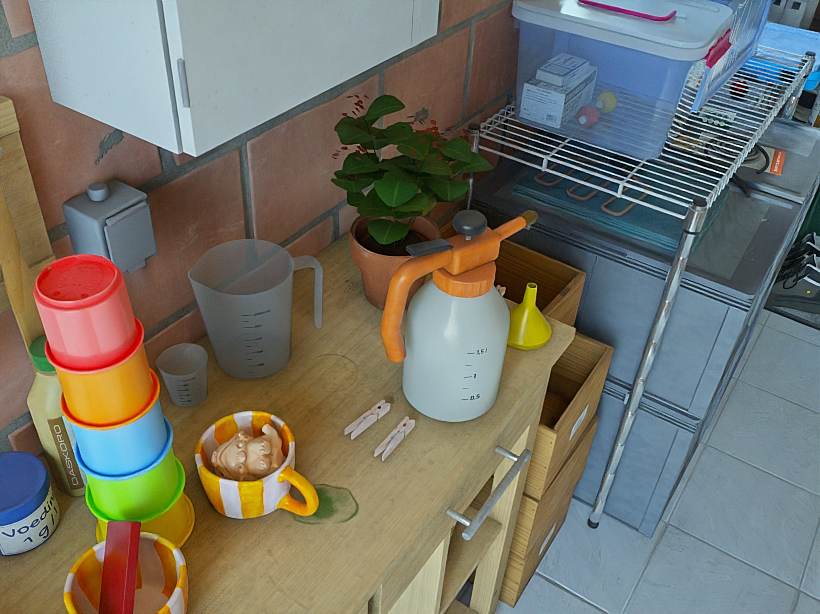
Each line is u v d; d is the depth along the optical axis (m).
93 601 0.758
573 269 1.507
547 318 1.173
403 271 0.853
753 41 1.876
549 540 1.814
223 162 1.001
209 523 0.864
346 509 0.888
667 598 1.774
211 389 1.021
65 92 0.741
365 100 1.220
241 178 1.046
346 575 0.824
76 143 0.805
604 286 1.597
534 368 1.086
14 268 0.749
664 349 1.595
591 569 1.821
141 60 0.655
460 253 0.877
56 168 0.796
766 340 2.501
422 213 1.030
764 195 1.710
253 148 1.039
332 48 0.787
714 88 1.722
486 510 0.995
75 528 0.849
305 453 0.948
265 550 0.841
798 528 1.943
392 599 0.942
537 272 1.560
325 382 1.043
